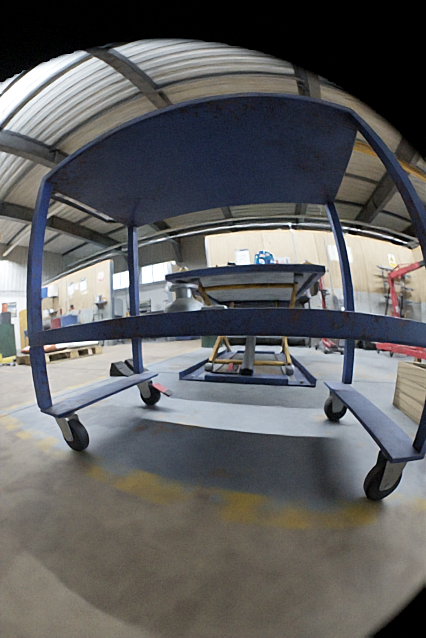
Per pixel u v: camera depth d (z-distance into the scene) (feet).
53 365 7.657
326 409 1.820
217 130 0.752
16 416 2.405
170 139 0.895
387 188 4.724
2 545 0.581
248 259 12.570
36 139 5.504
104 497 1.124
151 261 31.704
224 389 3.377
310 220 17.555
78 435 1.562
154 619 0.374
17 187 10.162
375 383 2.820
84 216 19.384
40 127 4.425
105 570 0.610
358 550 0.416
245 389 3.295
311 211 15.910
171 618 0.378
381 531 0.425
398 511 0.456
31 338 1.441
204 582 0.549
